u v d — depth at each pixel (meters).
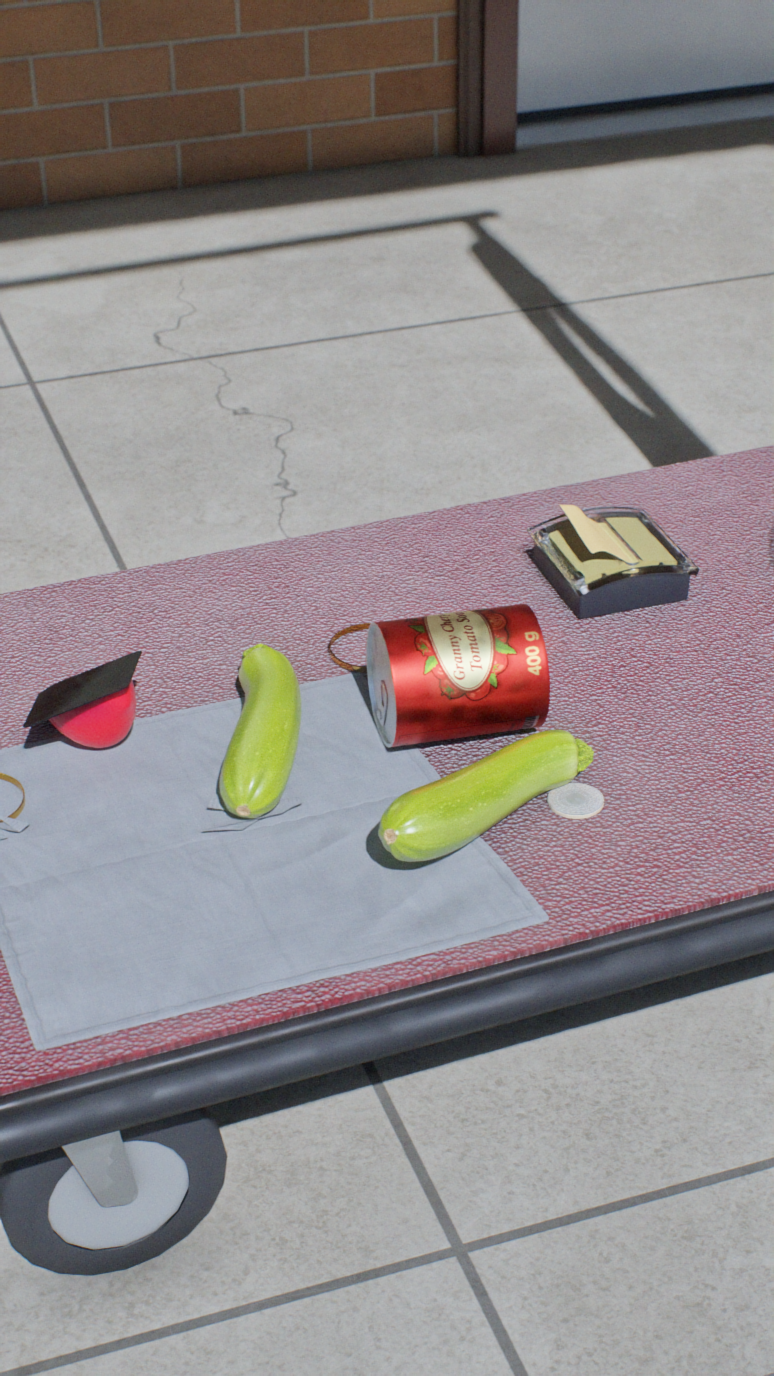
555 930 1.275
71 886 1.316
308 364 2.608
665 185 3.168
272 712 1.401
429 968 1.246
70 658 1.555
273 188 3.179
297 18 3.103
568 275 2.856
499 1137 1.458
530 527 1.722
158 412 2.493
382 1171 1.432
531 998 1.255
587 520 1.622
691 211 3.068
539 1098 1.491
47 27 2.987
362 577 1.654
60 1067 1.177
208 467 2.365
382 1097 1.494
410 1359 1.296
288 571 1.664
